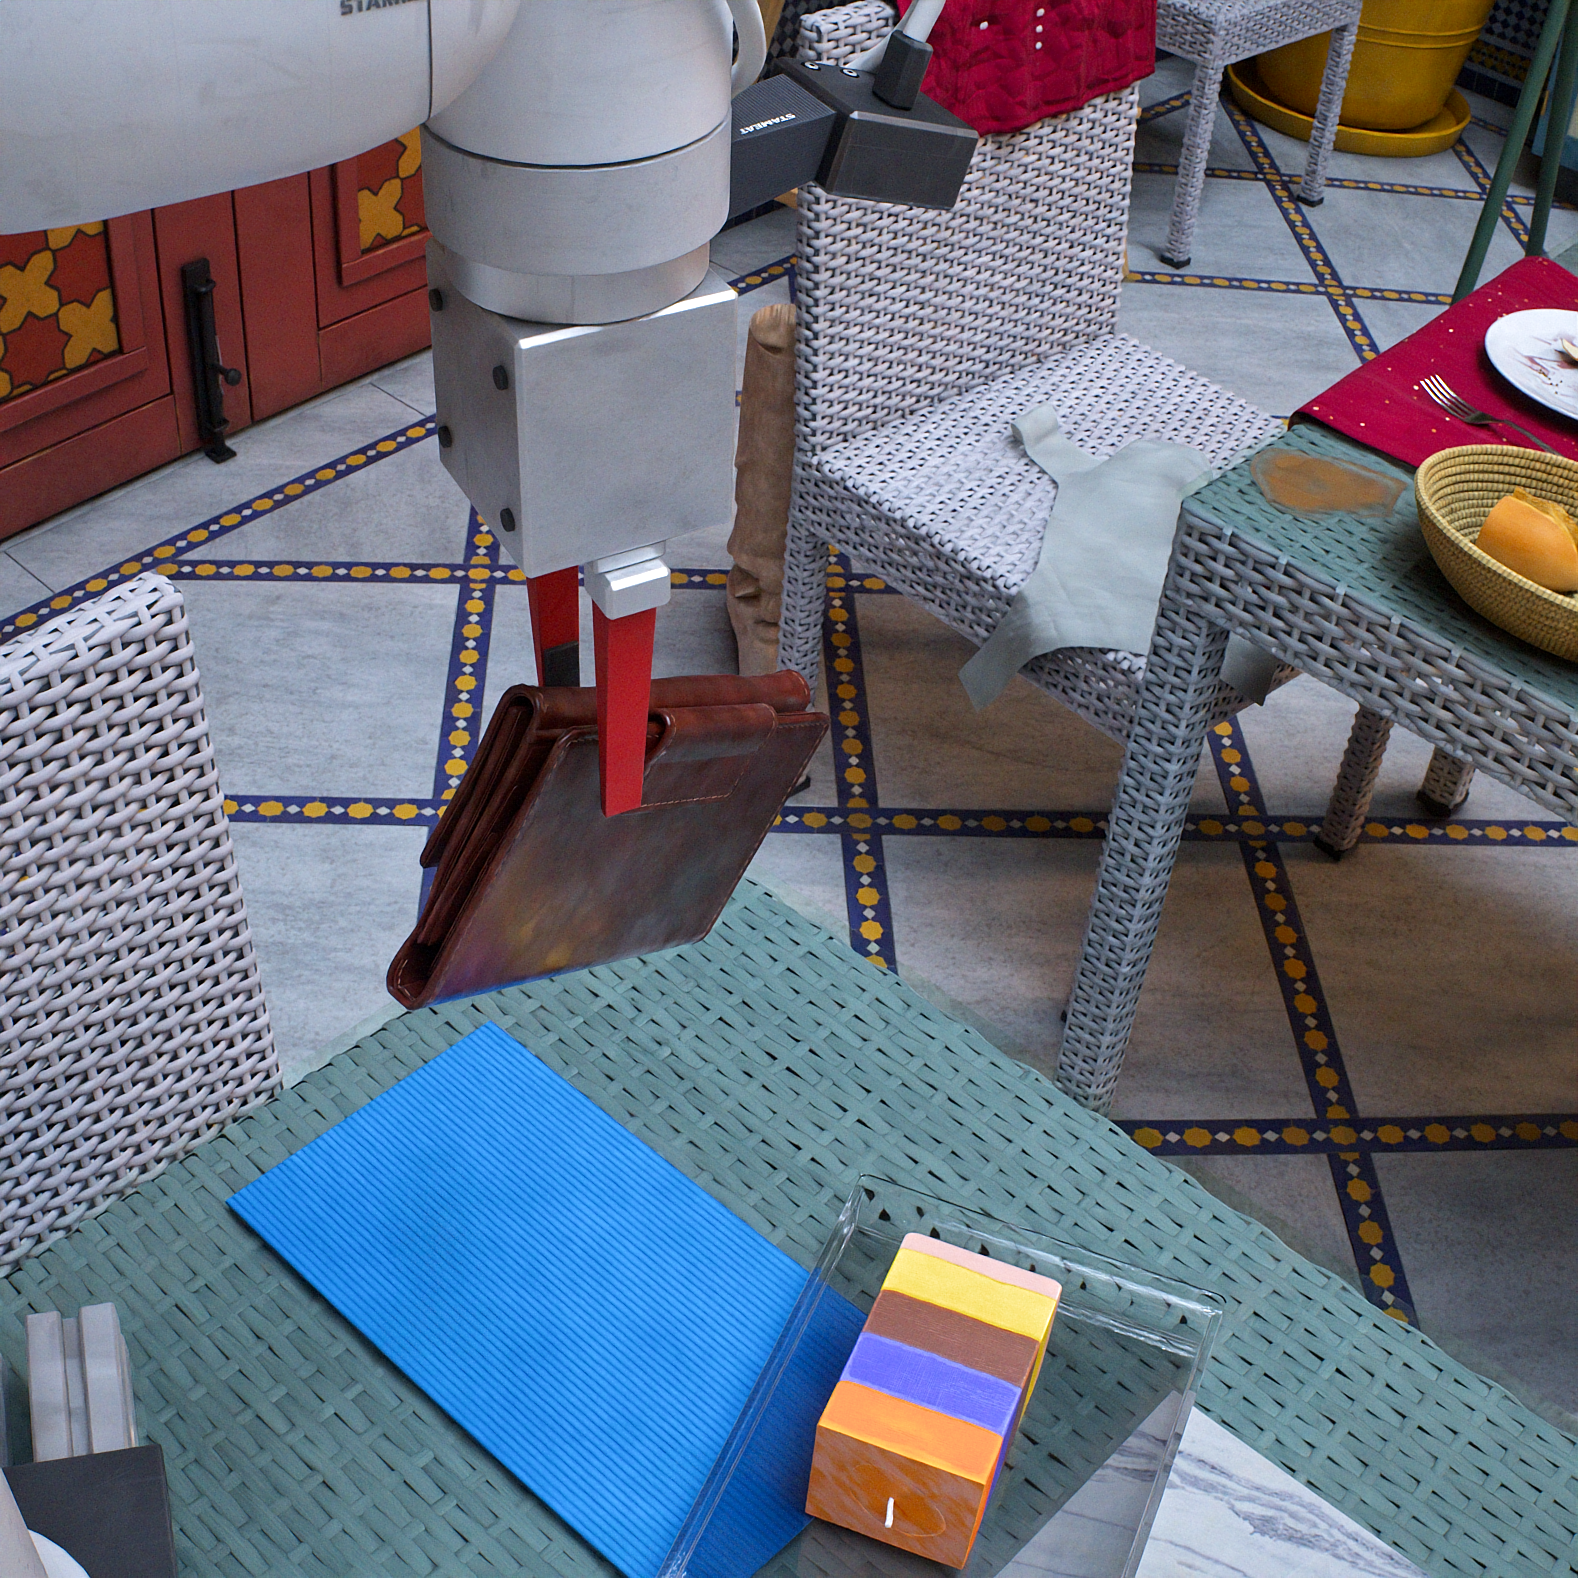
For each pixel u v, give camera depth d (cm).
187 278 262.6
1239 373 316.5
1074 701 190.9
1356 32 345.9
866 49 184.6
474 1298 92.8
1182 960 219.7
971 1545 84.0
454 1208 96.5
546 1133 100.3
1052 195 211.7
